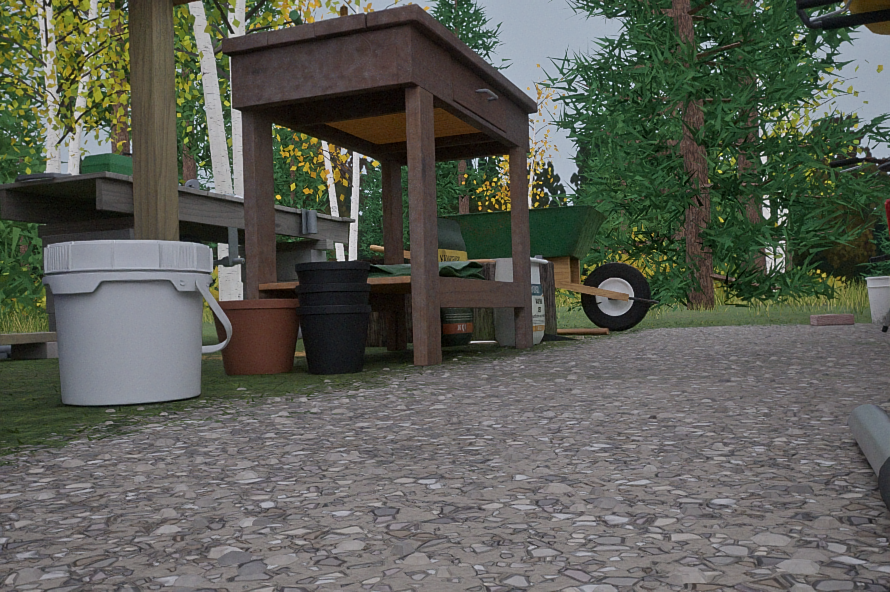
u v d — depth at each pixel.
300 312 1.816
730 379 1.360
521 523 0.479
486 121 2.488
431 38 2.086
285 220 4.969
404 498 0.555
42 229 4.094
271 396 1.331
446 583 0.377
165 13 2.435
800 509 0.490
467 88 2.322
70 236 3.949
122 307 1.241
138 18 2.403
